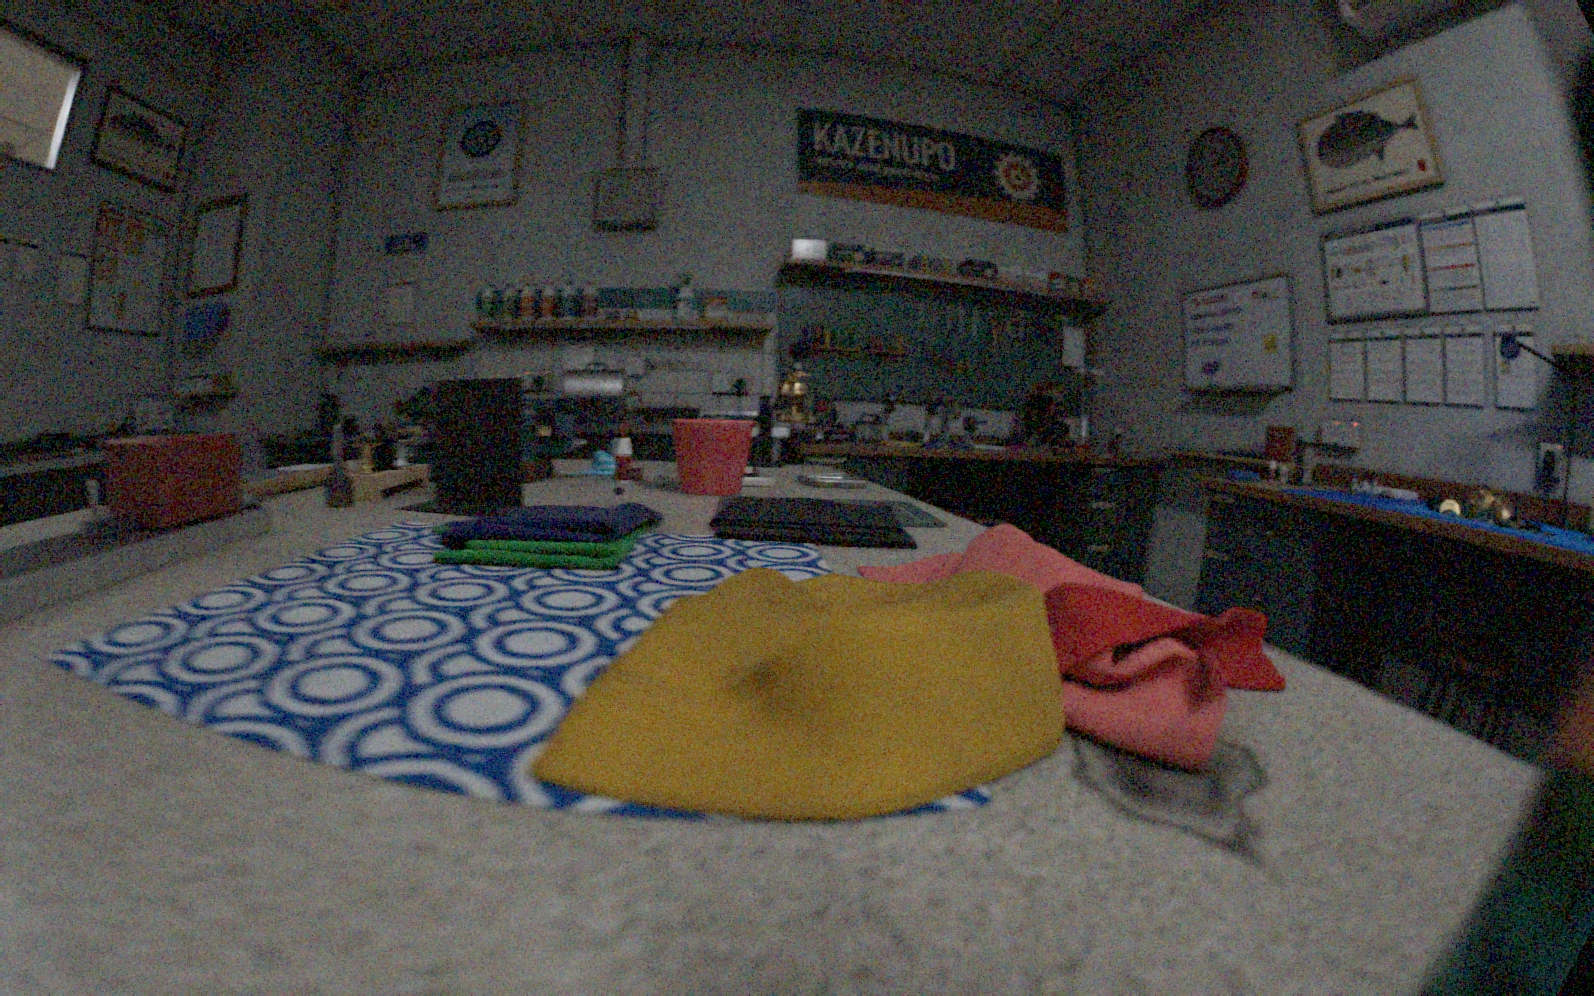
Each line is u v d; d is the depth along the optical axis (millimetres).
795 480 977
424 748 163
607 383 2484
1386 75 683
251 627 236
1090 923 88
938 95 2661
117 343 1761
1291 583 990
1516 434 500
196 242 2051
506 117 2624
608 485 851
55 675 143
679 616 281
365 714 178
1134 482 2283
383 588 321
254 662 201
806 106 2665
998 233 2756
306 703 177
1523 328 430
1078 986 72
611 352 2791
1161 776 134
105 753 114
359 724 170
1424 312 812
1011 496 2887
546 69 2609
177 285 2083
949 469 2863
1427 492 851
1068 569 282
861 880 116
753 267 2760
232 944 71
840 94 2658
